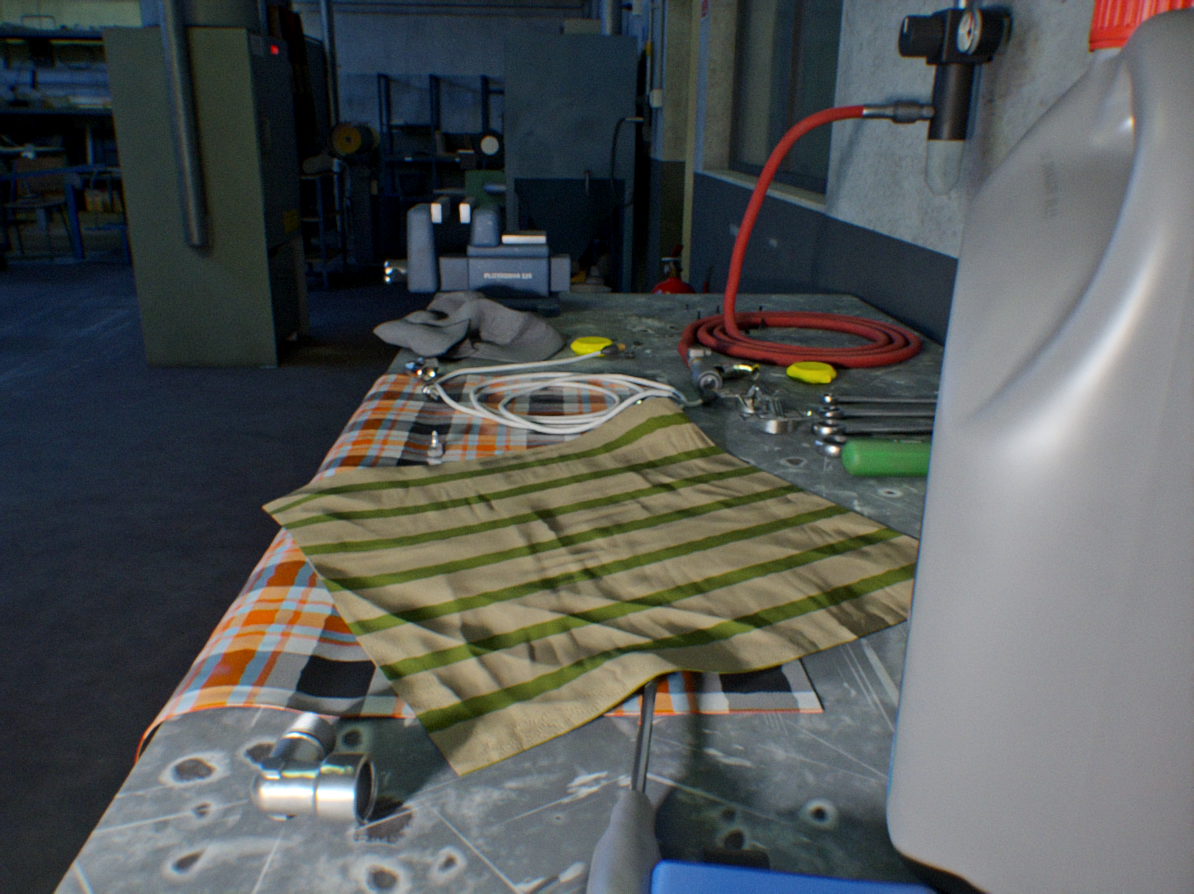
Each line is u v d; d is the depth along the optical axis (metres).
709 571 0.559
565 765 0.392
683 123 4.030
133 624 2.291
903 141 1.328
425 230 1.269
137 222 4.438
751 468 0.730
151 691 2.025
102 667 2.110
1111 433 0.253
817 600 0.528
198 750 0.398
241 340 4.632
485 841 0.350
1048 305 0.277
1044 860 0.296
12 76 12.253
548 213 4.698
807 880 0.301
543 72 4.343
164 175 4.379
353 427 0.805
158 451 3.478
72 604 2.380
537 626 0.495
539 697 0.433
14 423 3.770
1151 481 0.252
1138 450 0.252
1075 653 0.273
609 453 0.754
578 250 4.946
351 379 4.477
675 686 0.446
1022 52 0.997
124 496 3.061
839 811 0.368
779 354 1.042
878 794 0.377
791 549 0.591
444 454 0.752
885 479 0.714
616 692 0.424
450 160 12.267
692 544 0.594
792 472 0.726
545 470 0.715
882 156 1.411
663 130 4.035
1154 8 0.317
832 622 0.505
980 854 0.305
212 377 4.478
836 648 0.482
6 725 1.905
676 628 0.495
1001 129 1.043
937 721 0.302
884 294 1.404
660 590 0.535
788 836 0.354
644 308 1.362
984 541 0.278
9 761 1.799
